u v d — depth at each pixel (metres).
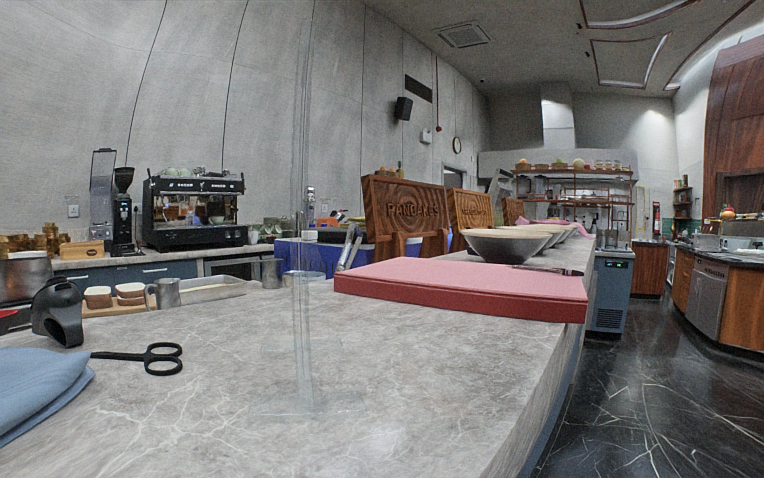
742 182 3.334
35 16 1.348
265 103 2.927
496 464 0.136
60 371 0.113
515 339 0.278
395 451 0.136
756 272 1.759
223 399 0.169
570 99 5.907
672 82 4.368
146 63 1.837
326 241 1.094
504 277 0.435
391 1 3.826
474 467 0.120
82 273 1.230
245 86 2.724
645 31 3.036
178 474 0.089
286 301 0.400
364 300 0.416
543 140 7.064
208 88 2.424
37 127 1.335
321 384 0.202
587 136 6.386
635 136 5.582
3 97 1.275
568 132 6.038
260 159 2.953
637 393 1.563
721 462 1.047
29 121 1.318
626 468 0.986
